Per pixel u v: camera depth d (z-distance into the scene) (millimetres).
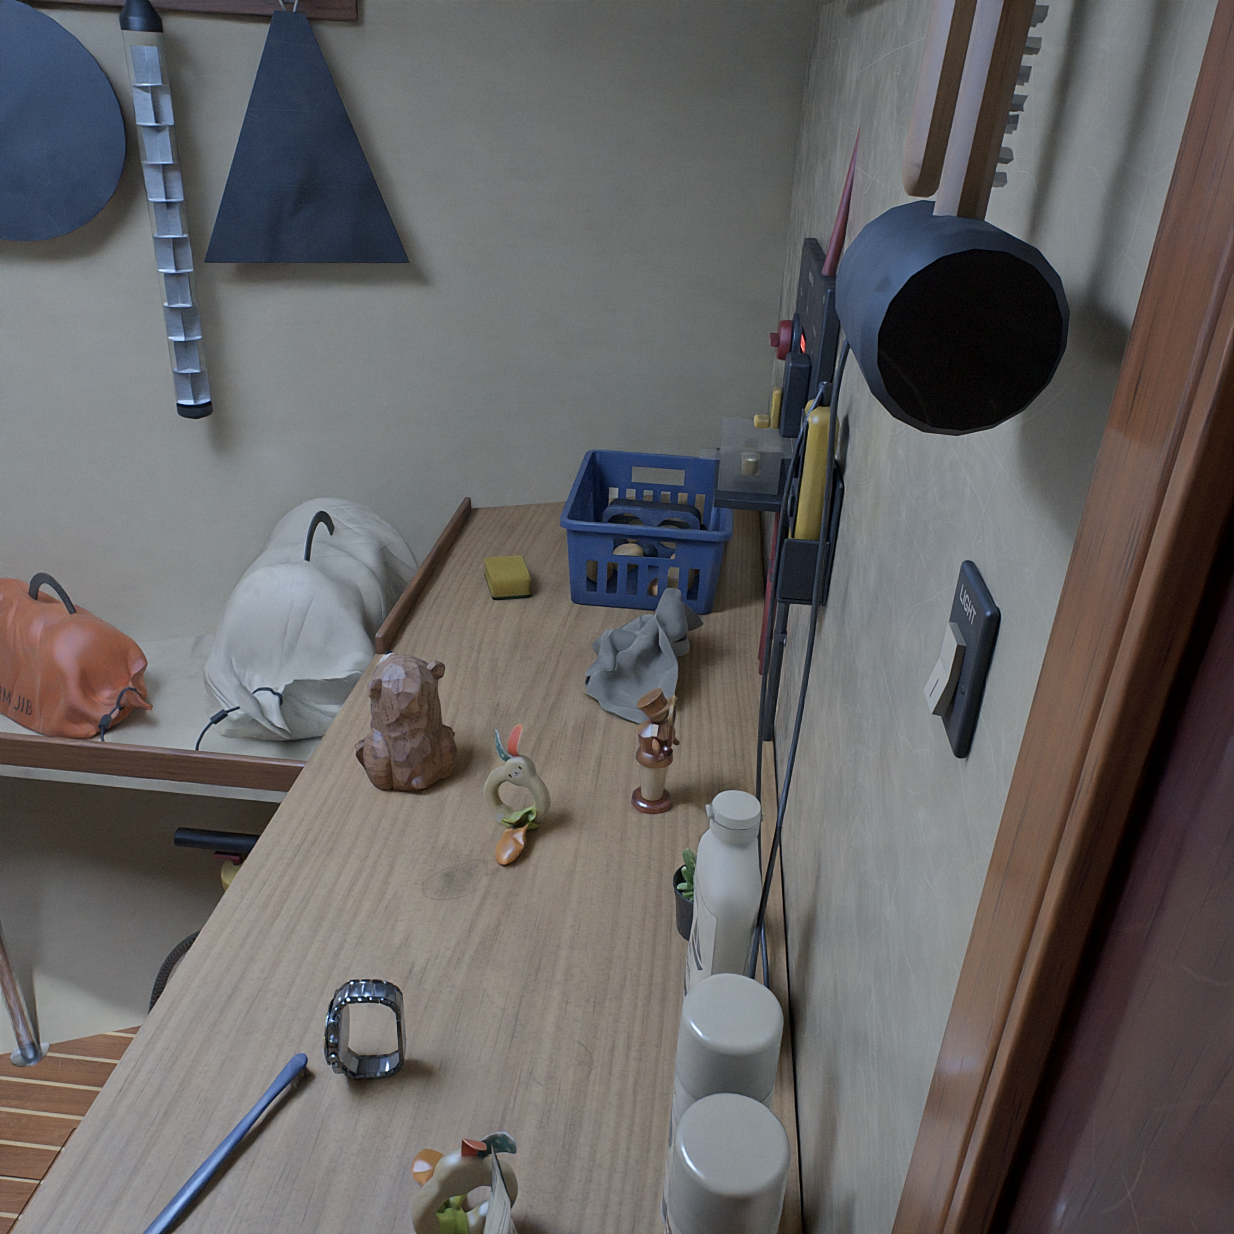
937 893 456
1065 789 288
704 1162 553
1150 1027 256
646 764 1109
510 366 1810
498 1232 623
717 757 1236
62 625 1542
